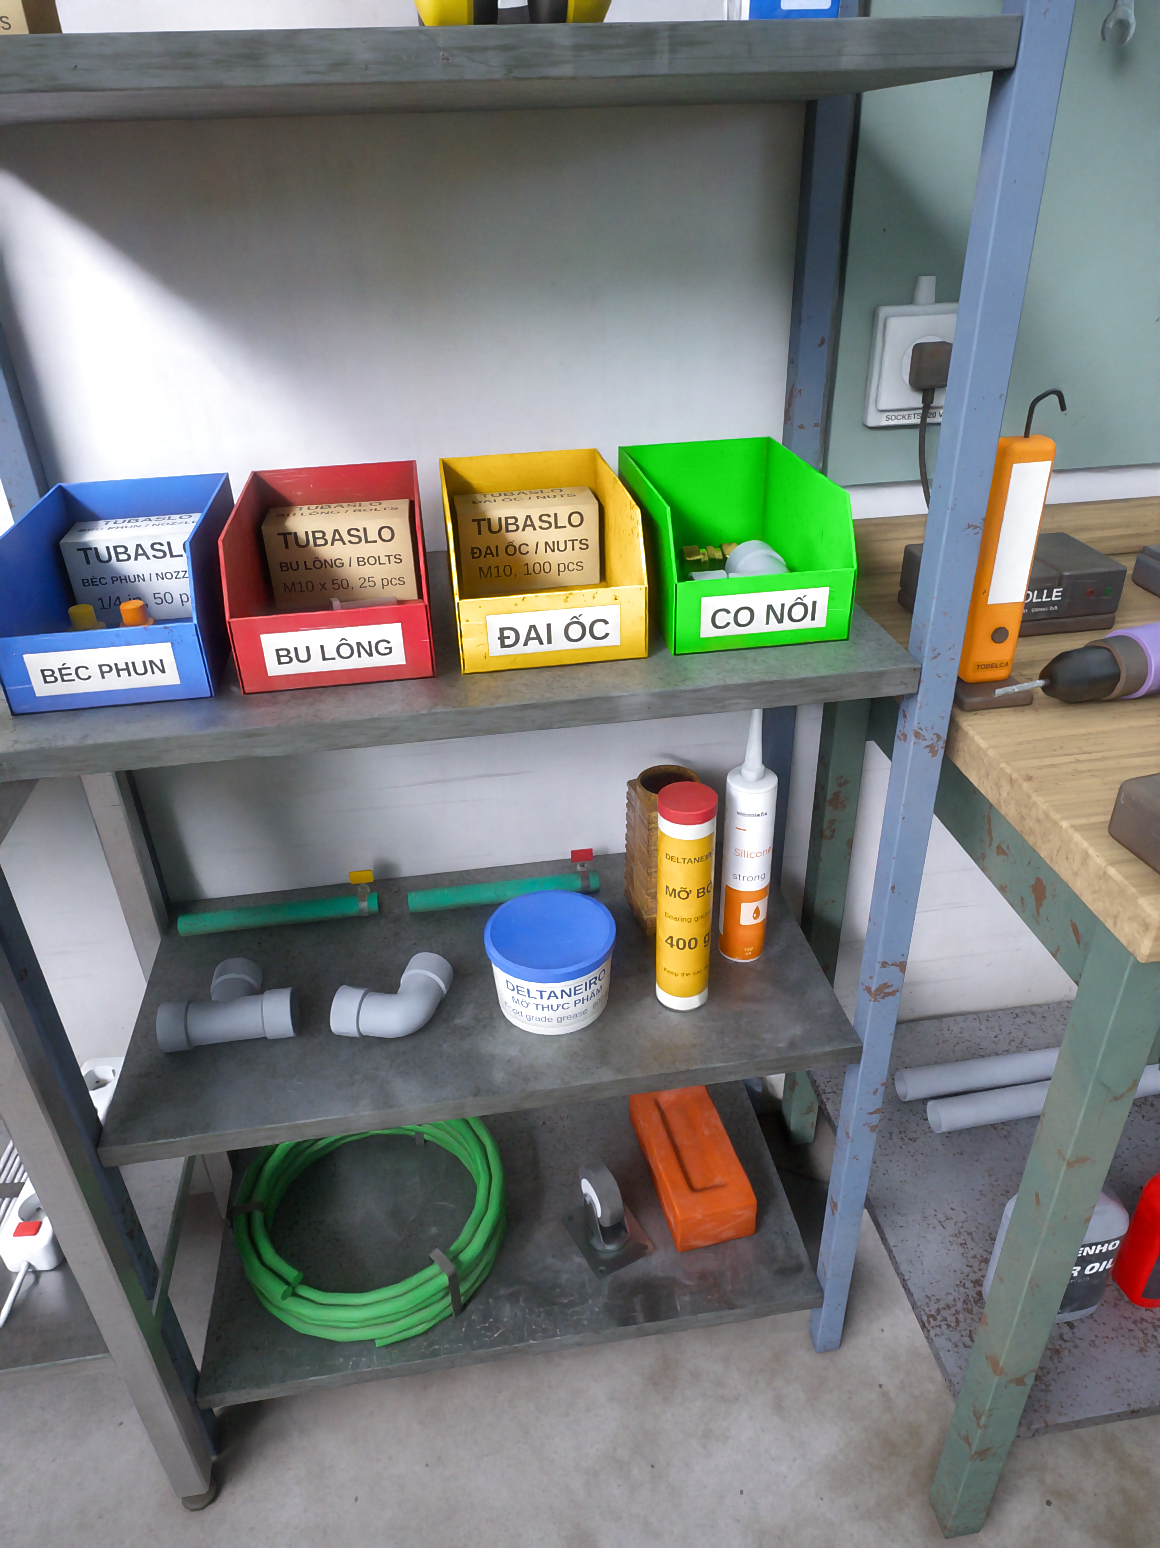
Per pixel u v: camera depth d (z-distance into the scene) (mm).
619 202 919
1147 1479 1124
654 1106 1354
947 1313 1106
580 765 1209
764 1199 1302
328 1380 1132
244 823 1182
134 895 1121
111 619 892
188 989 1083
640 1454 1161
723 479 975
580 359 981
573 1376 1238
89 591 877
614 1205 1209
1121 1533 1081
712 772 1242
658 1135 1315
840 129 884
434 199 897
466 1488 1137
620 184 912
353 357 951
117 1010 1290
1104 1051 716
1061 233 967
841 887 1277
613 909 1177
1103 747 785
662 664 796
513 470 942
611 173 907
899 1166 1268
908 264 961
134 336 916
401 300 933
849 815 1222
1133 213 968
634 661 802
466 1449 1171
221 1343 1163
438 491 1024
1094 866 669
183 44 528
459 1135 1332
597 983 995
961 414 690
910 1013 1507
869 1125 1048
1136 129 932
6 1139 1195
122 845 1088
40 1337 990
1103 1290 1077
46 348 910
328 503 932
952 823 990
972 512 724
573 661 797
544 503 908
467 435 1001
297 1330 1148
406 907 1191
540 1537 1094
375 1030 990
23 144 835
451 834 1231
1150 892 632
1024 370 1028
